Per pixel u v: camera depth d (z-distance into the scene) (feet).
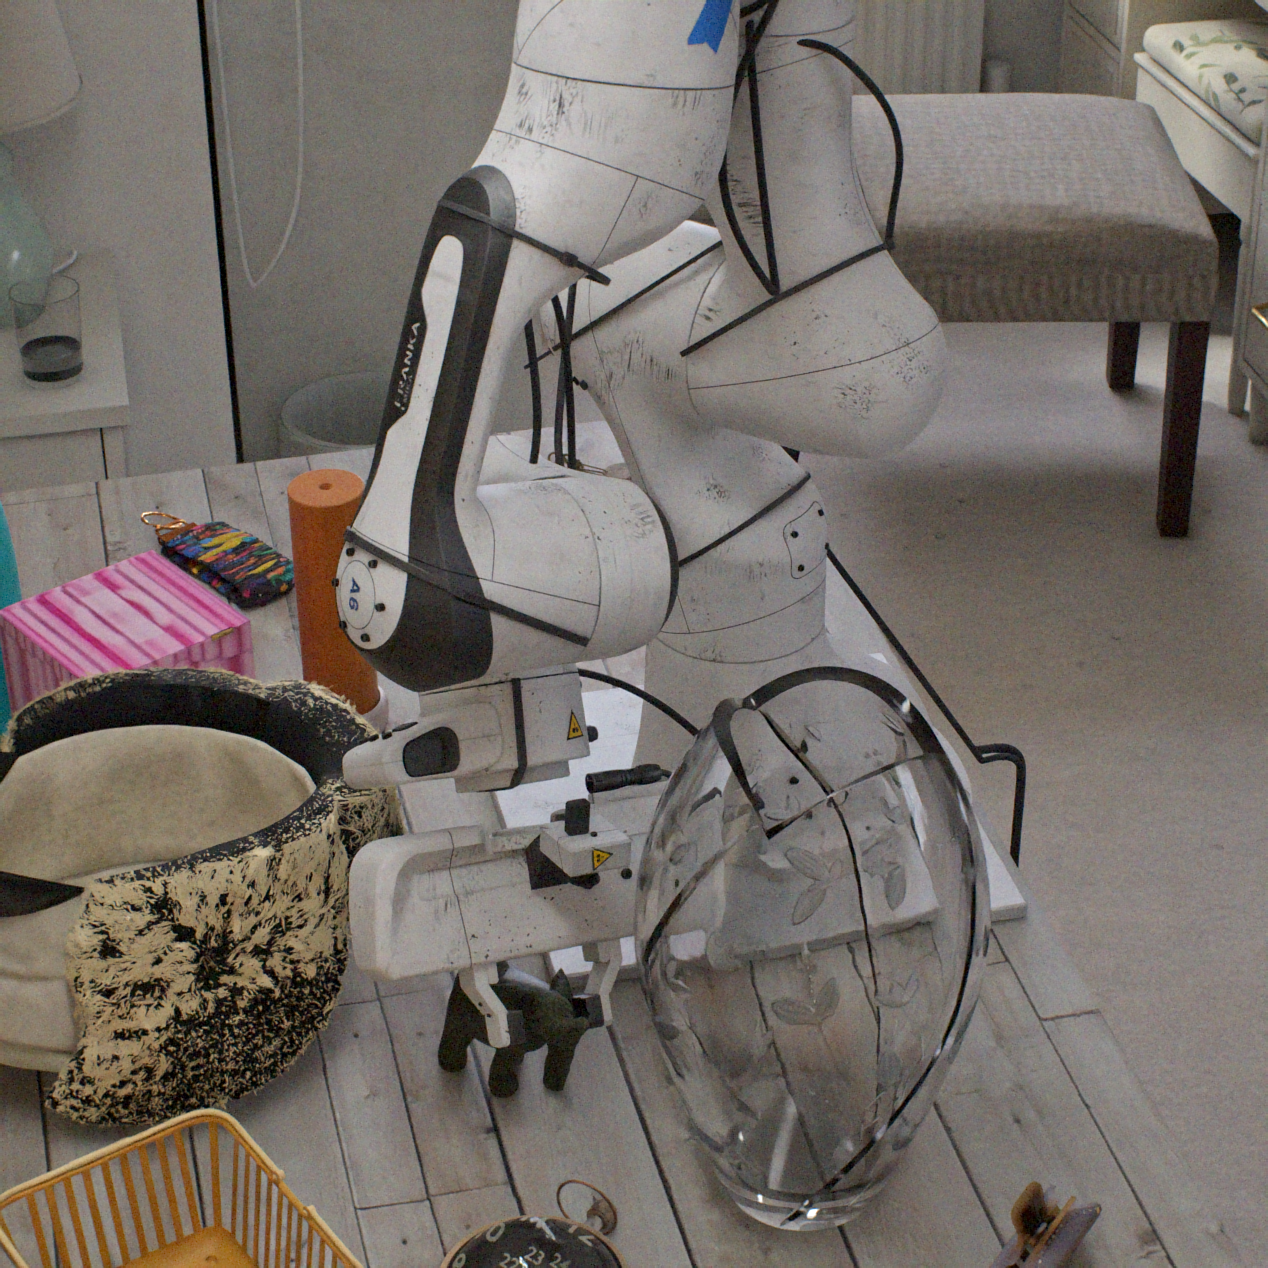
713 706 5.469
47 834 5.304
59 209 10.243
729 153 4.864
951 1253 4.726
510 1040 4.829
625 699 6.140
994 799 10.338
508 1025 4.829
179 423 10.822
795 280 4.923
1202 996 9.345
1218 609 11.478
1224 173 12.539
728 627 5.365
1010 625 11.382
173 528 6.843
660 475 5.271
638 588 4.568
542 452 7.201
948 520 12.124
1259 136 12.167
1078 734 10.700
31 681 5.780
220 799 5.377
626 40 4.202
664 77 4.230
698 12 4.225
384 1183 4.887
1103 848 10.070
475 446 4.347
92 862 5.390
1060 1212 4.575
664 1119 5.027
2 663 5.954
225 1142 4.978
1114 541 11.961
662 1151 4.954
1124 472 12.490
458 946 4.766
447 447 4.322
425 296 4.358
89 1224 4.796
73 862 5.374
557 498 4.542
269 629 6.472
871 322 4.931
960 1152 4.943
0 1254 4.731
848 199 4.966
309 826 4.864
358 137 11.071
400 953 4.715
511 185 4.272
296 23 10.760
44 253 9.615
